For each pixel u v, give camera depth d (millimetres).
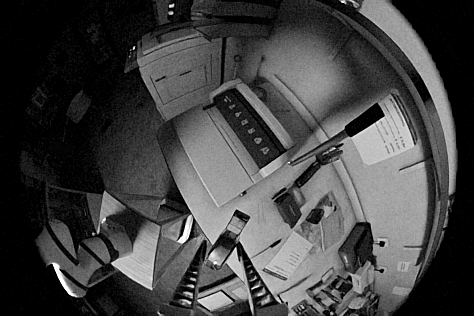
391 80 126
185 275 76
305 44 337
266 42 488
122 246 279
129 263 294
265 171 390
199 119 461
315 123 542
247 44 602
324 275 356
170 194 1205
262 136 417
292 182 490
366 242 327
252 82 817
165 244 1028
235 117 436
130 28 1262
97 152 1152
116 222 345
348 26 116
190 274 82
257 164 427
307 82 466
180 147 473
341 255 383
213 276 985
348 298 284
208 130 452
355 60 211
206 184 396
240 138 439
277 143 420
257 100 441
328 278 348
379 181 314
